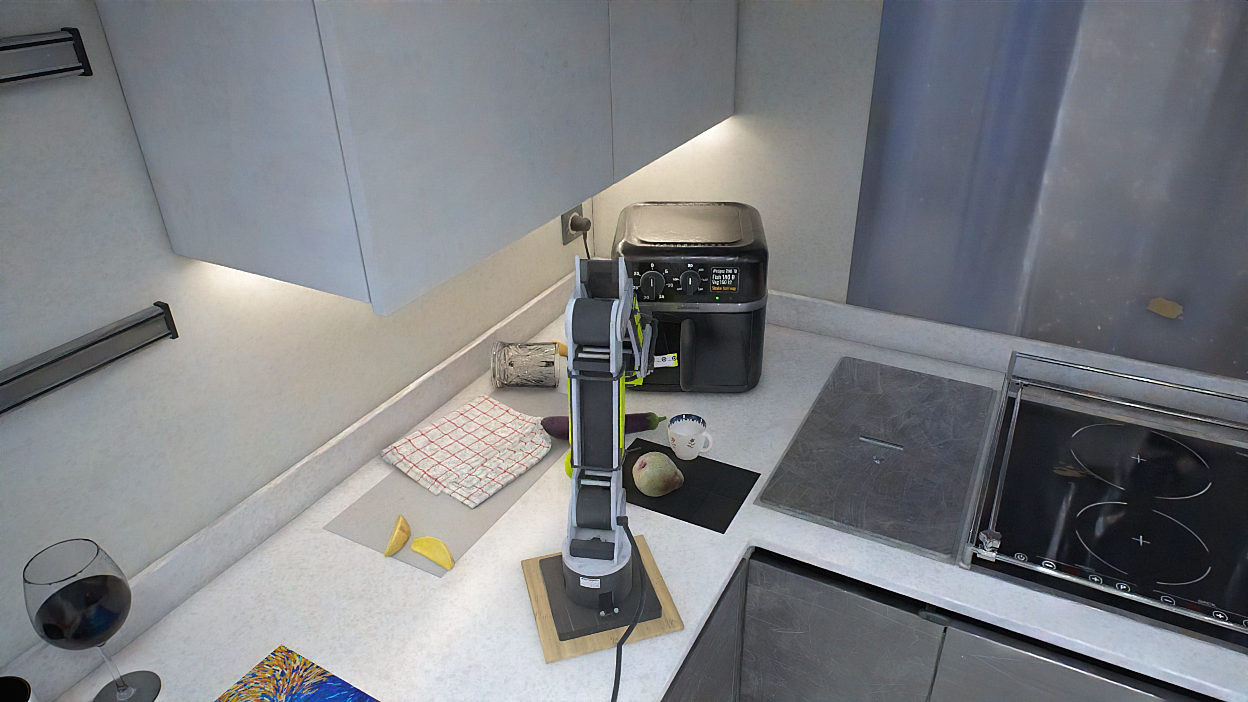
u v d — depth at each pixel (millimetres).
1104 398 1486
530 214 1093
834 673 1296
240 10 787
